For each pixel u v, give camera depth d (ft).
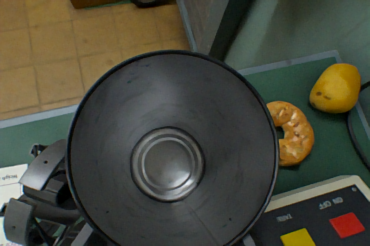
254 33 2.108
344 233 0.798
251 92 0.393
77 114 0.350
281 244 0.791
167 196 0.954
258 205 0.364
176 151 0.997
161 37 3.788
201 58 0.395
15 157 0.934
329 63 1.182
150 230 0.460
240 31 2.362
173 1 3.951
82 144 0.390
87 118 0.389
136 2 3.682
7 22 3.564
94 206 0.367
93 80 3.519
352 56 1.214
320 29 1.374
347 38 1.217
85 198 0.351
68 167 0.332
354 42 1.184
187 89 0.548
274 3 1.730
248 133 0.476
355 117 1.134
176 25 3.862
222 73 0.414
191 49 3.700
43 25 3.615
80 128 0.372
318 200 0.884
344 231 0.802
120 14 3.795
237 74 0.391
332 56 1.200
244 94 0.417
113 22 3.752
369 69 1.142
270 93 1.112
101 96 0.399
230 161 0.616
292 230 0.818
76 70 3.523
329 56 1.198
